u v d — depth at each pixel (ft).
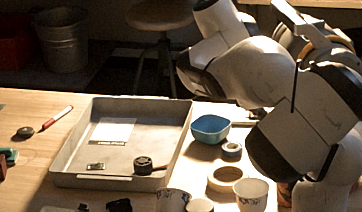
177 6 13.421
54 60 14.152
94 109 8.413
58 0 15.466
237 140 7.876
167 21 12.923
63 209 7.109
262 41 4.851
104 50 14.932
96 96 8.785
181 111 8.269
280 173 4.516
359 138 4.791
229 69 4.928
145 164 7.439
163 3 13.559
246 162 7.549
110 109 8.409
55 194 7.305
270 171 4.511
